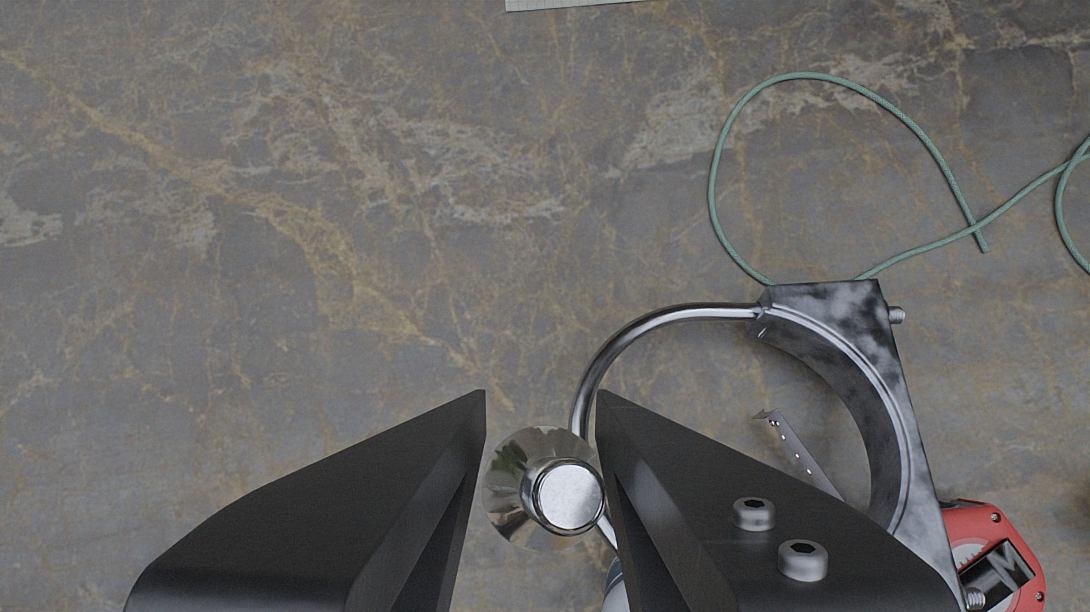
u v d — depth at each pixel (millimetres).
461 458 123
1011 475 422
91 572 430
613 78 457
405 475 99
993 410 427
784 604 70
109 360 444
